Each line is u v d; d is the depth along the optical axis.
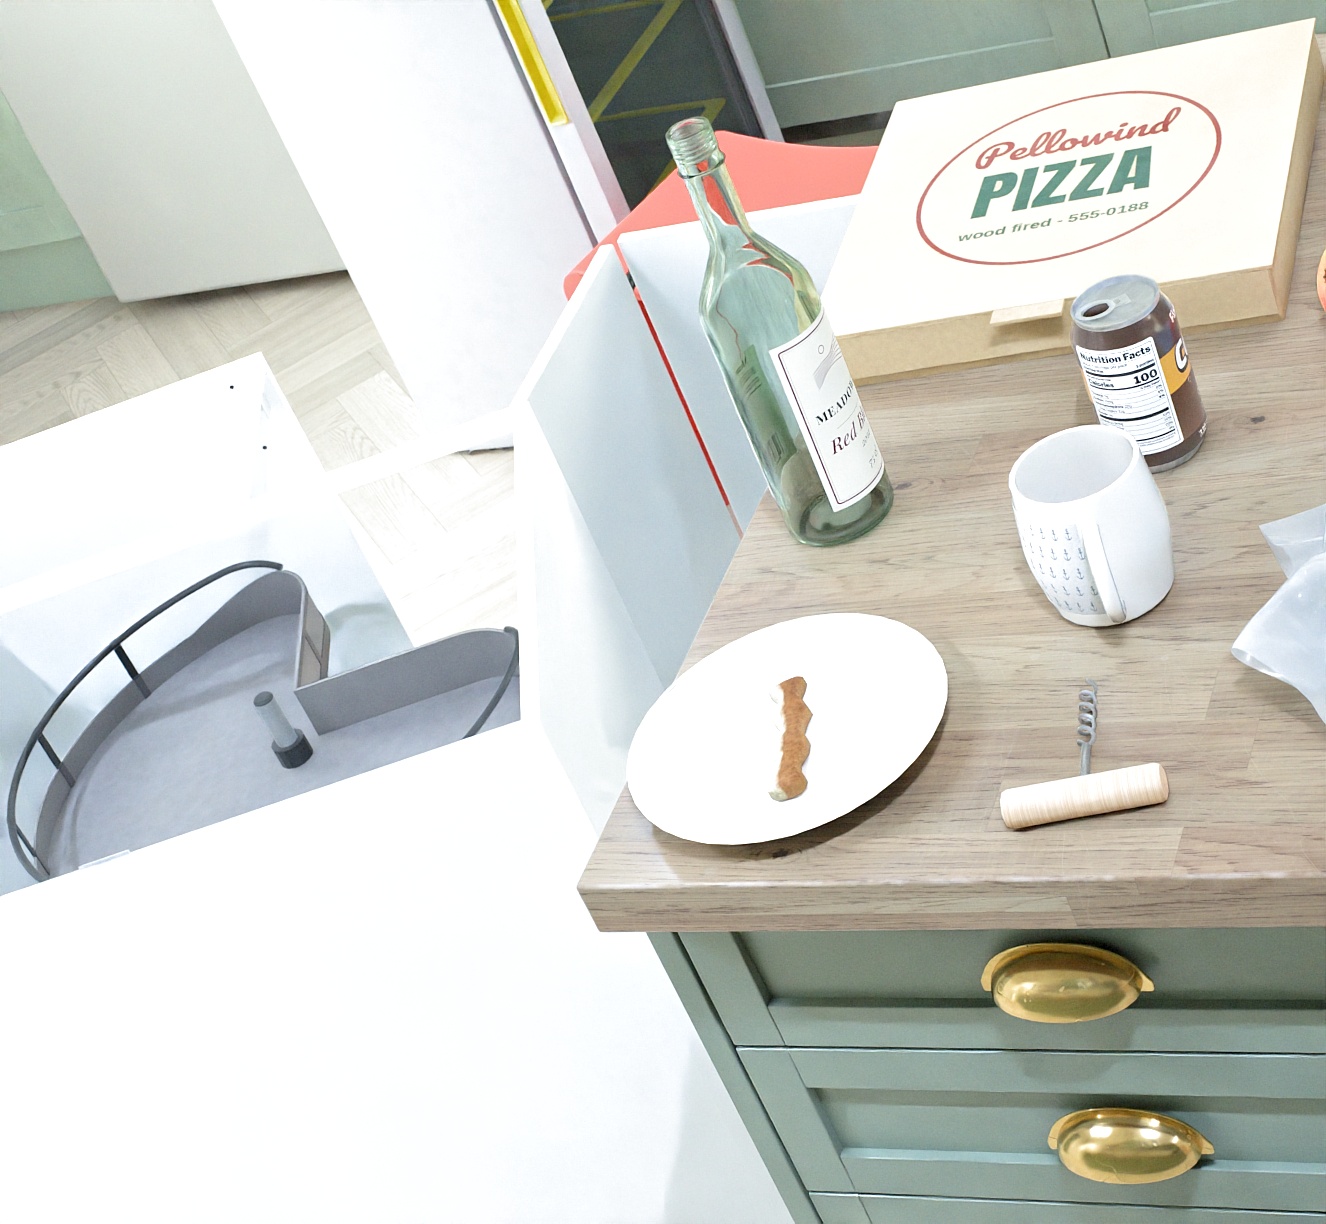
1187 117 1.919
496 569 3.622
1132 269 1.785
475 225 3.576
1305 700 1.464
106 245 4.573
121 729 2.751
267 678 2.727
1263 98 1.901
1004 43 3.822
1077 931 1.519
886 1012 1.611
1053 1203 1.685
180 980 2.178
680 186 3.321
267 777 2.587
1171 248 1.788
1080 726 1.495
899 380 1.870
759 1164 2.343
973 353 1.835
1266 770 1.432
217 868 2.113
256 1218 2.341
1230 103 1.912
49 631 2.894
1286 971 1.485
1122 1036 1.555
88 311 4.789
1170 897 1.405
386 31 3.412
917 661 1.584
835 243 2.568
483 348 3.723
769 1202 2.371
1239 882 1.381
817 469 1.700
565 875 2.140
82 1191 2.308
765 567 1.749
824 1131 1.712
